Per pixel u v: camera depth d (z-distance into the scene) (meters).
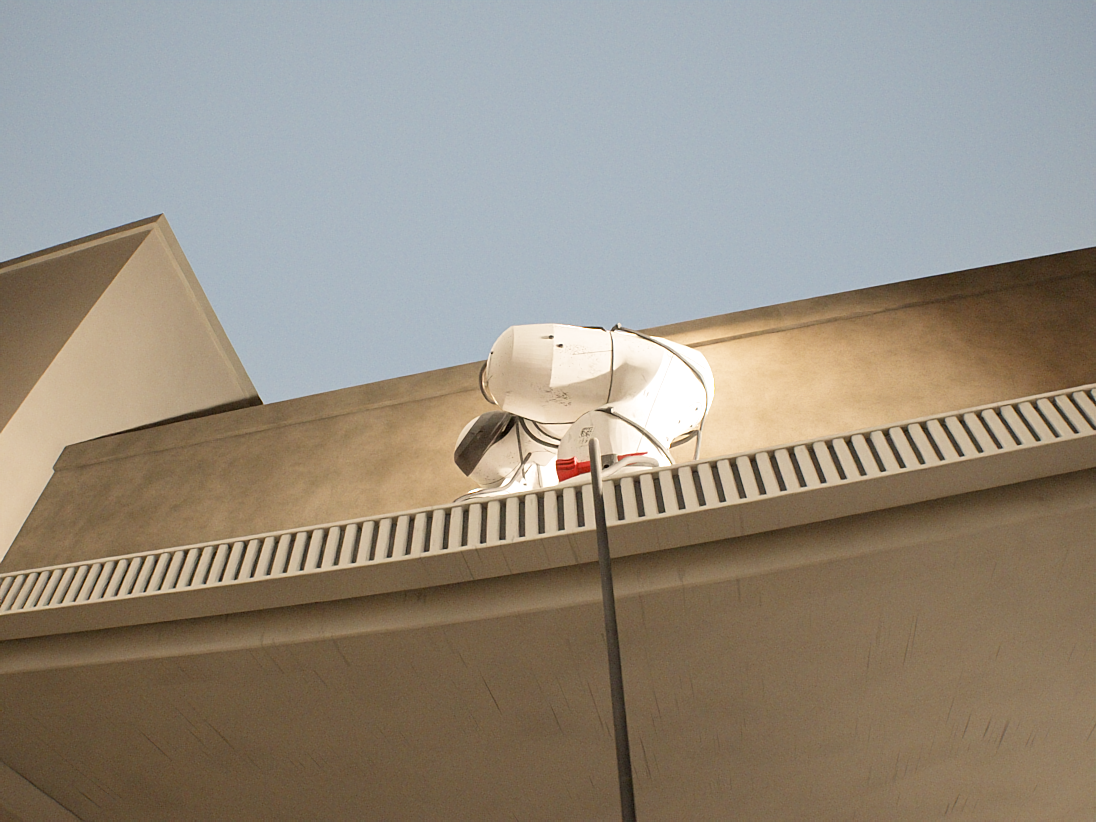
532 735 0.678
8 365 3.586
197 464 3.150
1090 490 0.462
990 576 0.551
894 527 0.481
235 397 5.209
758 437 2.548
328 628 0.528
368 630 0.519
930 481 0.466
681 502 0.492
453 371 3.188
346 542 0.530
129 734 0.690
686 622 0.575
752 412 2.643
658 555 0.512
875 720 0.678
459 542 0.507
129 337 4.127
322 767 0.720
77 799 0.788
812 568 0.481
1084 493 0.461
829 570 0.482
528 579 0.522
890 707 0.665
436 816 0.789
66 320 3.811
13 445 3.151
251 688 0.632
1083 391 0.474
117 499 3.098
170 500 3.010
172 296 4.629
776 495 0.473
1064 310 2.652
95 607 0.541
